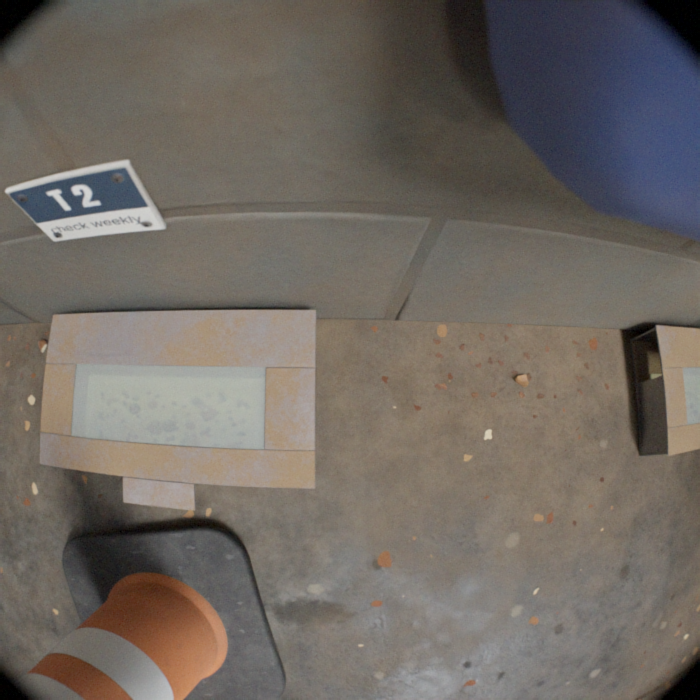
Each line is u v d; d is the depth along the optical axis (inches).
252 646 13.43
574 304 15.06
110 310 15.49
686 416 14.98
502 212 9.27
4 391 15.84
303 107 6.19
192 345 14.55
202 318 14.79
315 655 14.22
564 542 15.78
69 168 6.94
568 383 17.46
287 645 14.28
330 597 14.92
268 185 8.43
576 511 16.13
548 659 14.32
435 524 15.82
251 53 4.90
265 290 14.21
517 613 14.95
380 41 4.76
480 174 7.91
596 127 2.77
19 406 15.76
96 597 13.32
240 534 15.33
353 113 6.36
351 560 15.34
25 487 14.91
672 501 16.34
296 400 14.32
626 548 15.73
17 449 15.28
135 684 7.26
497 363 17.47
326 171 8.02
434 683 14.02
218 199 8.81
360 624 14.68
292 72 5.38
